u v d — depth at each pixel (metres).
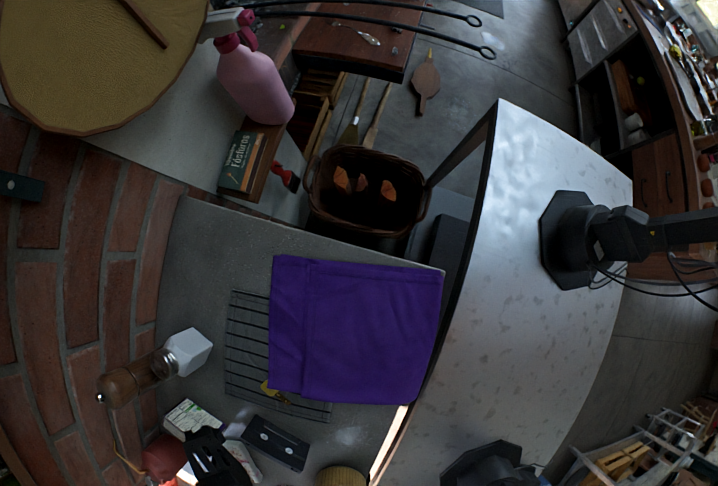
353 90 1.281
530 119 0.423
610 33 0.748
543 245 0.397
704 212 0.114
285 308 0.314
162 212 0.302
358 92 1.280
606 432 1.130
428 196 0.876
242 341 0.313
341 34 0.518
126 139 0.197
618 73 0.797
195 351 0.270
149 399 0.289
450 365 0.391
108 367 0.202
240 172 0.406
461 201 1.093
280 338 0.313
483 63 1.309
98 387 0.146
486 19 1.345
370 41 0.512
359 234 1.229
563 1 1.197
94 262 0.185
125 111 0.148
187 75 0.253
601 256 0.324
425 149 1.261
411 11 0.528
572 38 1.174
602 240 0.316
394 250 1.226
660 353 1.178
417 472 0.373
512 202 0.411
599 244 0.325
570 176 0.417
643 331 1.197
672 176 0.500
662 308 1.210
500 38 1.332
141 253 0.273
